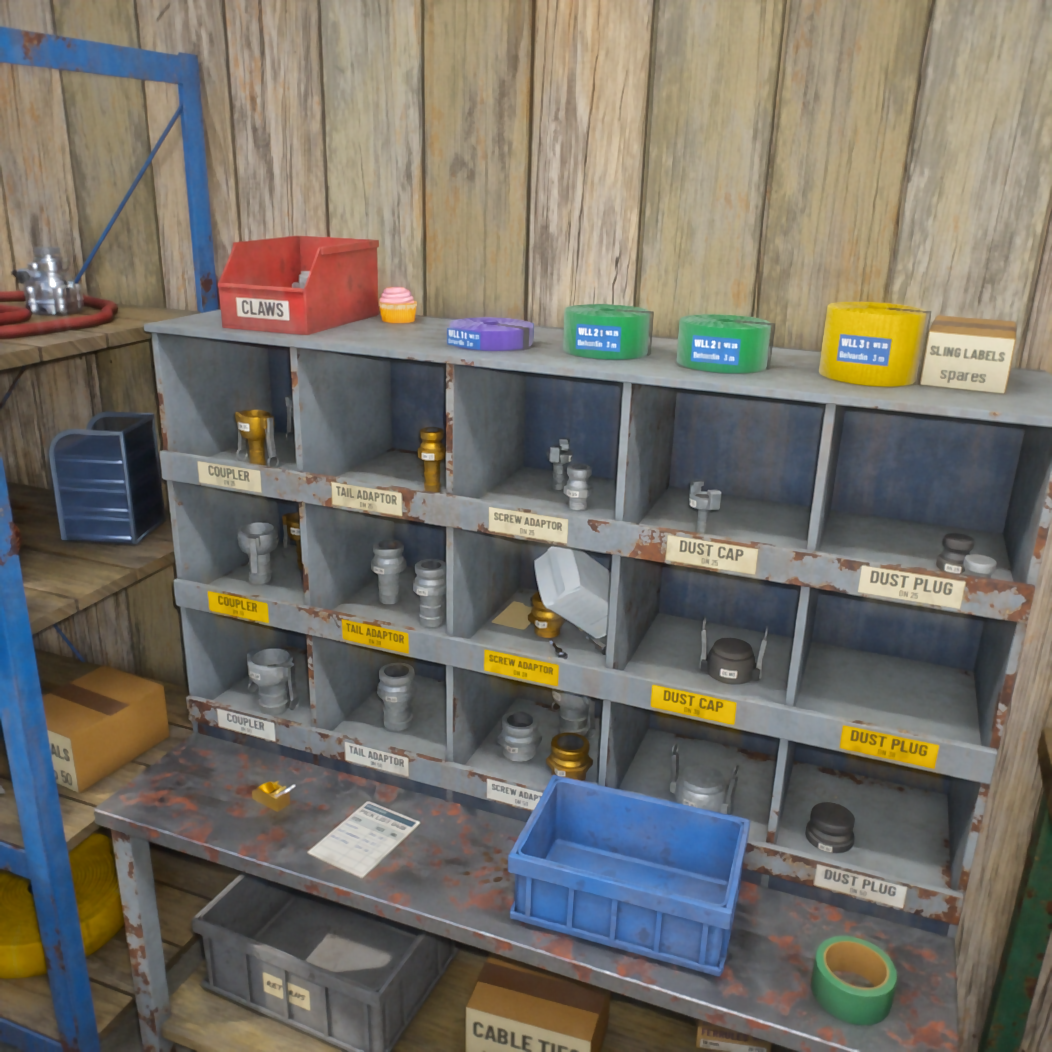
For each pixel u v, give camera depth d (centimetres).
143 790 161.1
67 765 178.1
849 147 136.8
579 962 129.0
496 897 139.9
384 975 184.8
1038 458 121.7
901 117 133.3
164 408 156.4
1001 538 140.7
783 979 127.1
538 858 130.2
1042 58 125.4
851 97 134.7
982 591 117.3
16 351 142.3
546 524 136.1
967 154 131.8
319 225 171.0
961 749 124.5
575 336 134.8
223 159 173.9
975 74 128.6
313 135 166.0
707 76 140.6
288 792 157.9
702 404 153.2
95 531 182.4
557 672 143.2
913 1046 117.9
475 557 153.4
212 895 216.7
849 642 156.7
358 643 155.4
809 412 147.5
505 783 153.3
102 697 188.3
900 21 129.8
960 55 128.5
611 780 151.8
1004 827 159.8
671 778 156.6
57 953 169.4
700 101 142.0
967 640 149.6
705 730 171.4
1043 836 149.6
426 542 180.5
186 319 156.6
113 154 182.1
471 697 161.1
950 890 132.2
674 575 164.2
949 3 127.2
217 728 175.2
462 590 150.5
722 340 125.3
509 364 130.8
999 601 116.9
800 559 124.3
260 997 175.2
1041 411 111.2
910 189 135.6
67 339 152.0
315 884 142.6
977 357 119.1
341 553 165.0
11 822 170.9
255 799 159.3
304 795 161.1
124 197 180.9
